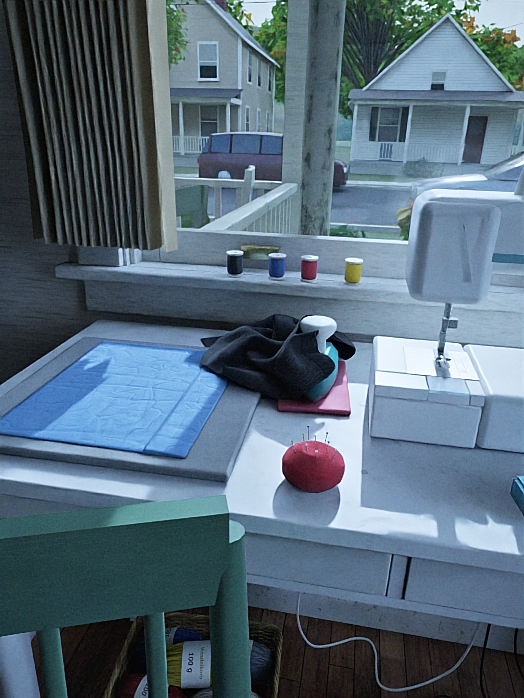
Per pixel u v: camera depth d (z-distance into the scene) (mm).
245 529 511
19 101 891
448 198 560
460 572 529
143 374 759
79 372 760
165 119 840
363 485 553
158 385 727
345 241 978
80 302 1076
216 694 367
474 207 550
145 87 830
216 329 1041
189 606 342
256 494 534
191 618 1167
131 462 560
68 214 919
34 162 889
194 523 316
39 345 1135
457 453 614
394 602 563
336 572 560
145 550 317
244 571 346
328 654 1179
